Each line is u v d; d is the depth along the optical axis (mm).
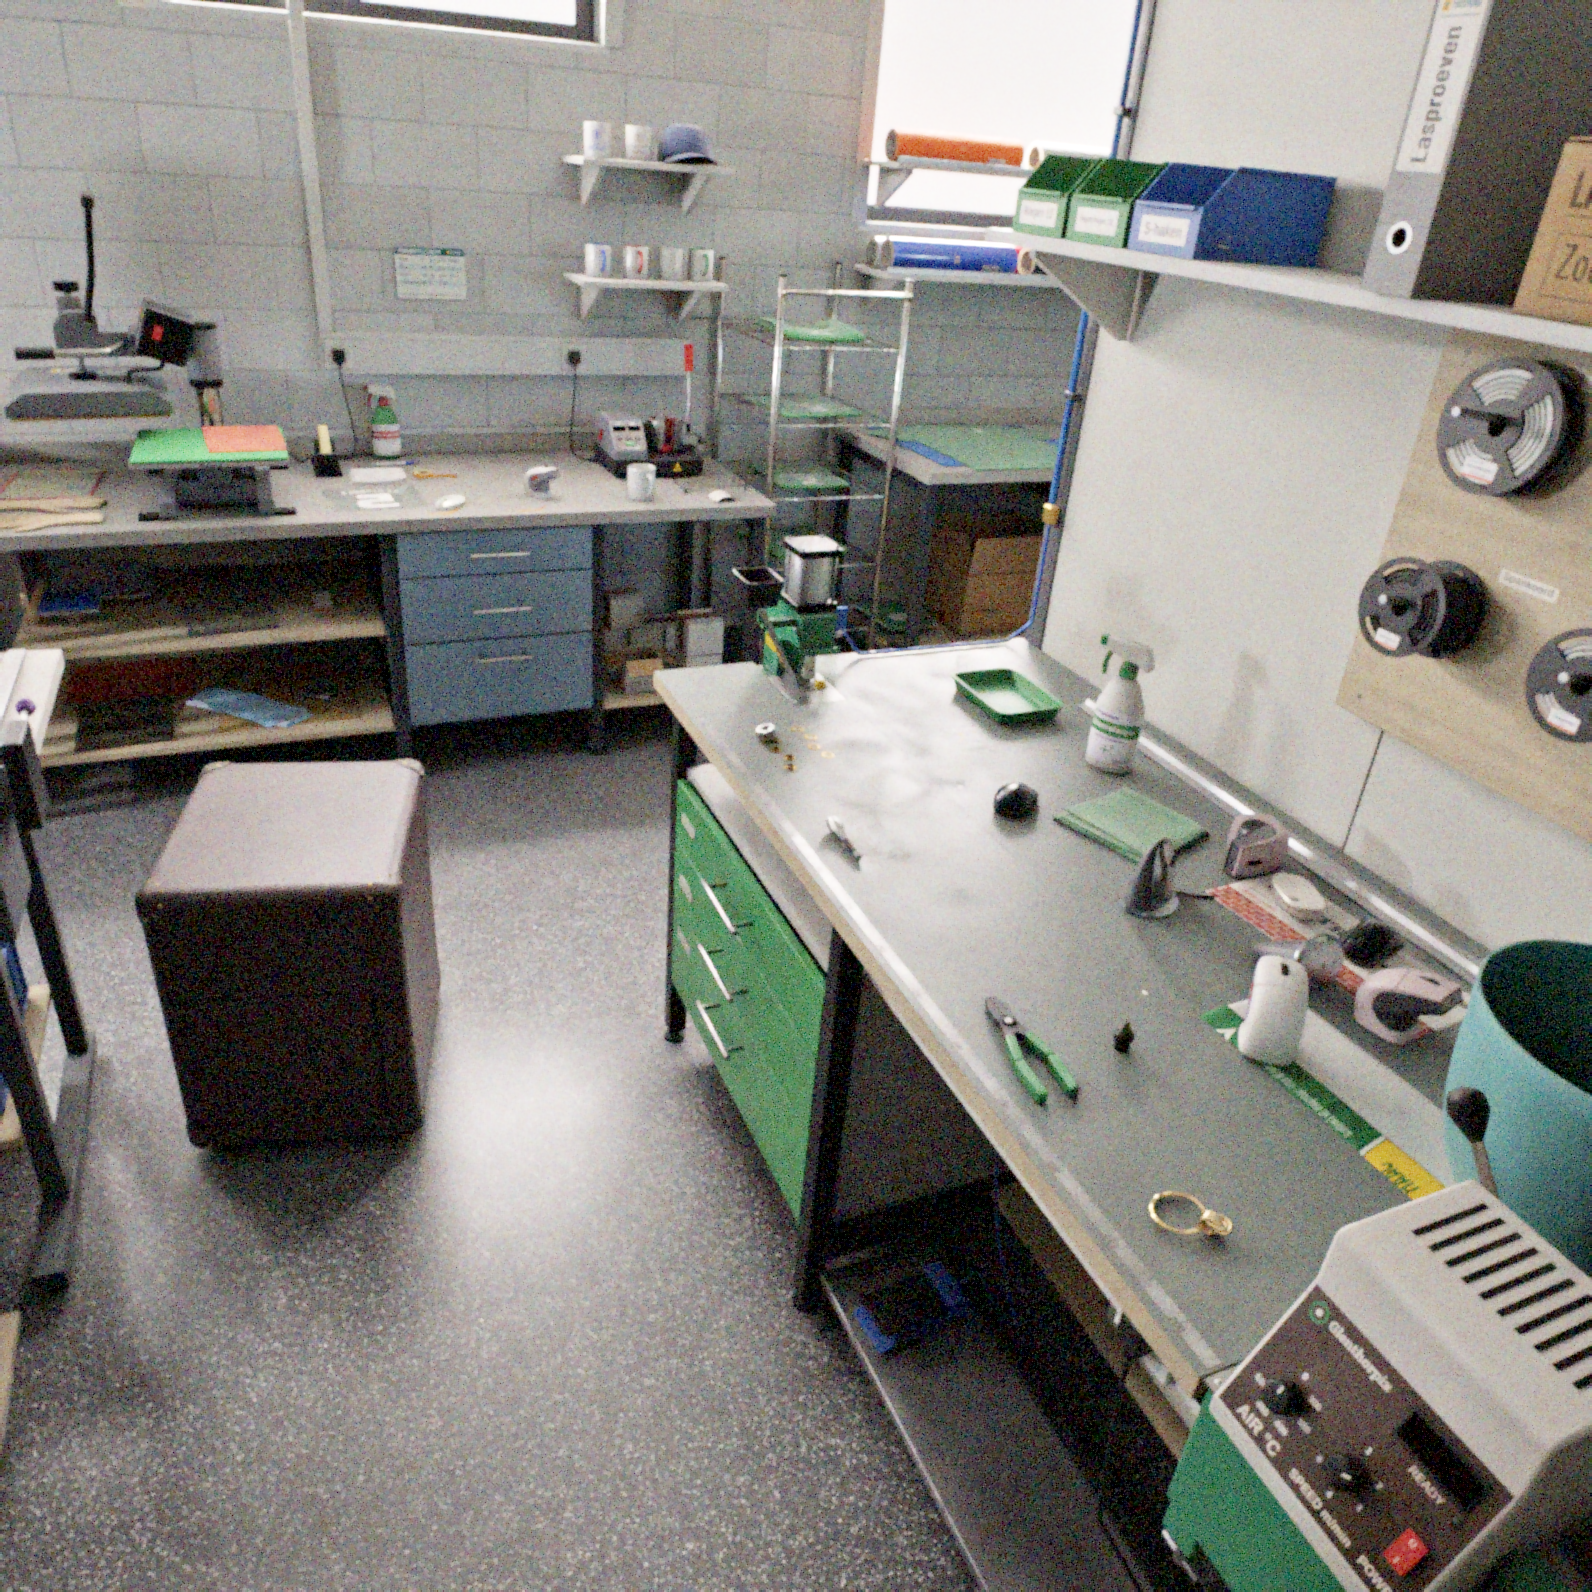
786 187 4002
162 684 3670
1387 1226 934
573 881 3209
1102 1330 1870
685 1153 2373
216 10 3181
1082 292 2102
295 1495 1715
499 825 3437
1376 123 1654
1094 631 2392
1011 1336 2053
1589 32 1252
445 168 3577
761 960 2017
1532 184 1317
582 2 3597
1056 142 4433
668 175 3837
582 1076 2545
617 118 3700
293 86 3331
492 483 3647
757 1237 2202
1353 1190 1224
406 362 3738
